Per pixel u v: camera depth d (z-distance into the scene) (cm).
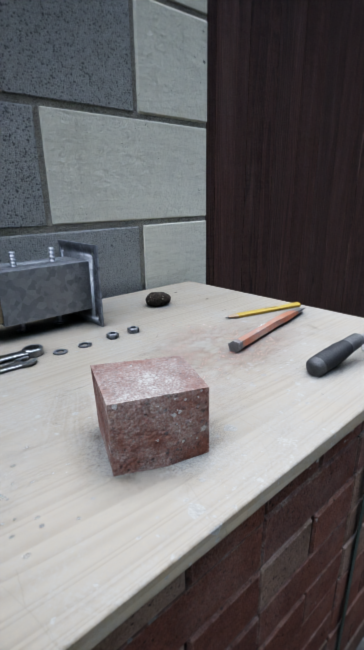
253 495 28.9
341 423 37.7
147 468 31.6
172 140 91.4
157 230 94.5
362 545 61.8
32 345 56.1
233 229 133.0
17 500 28.8
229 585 35.2
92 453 33.9
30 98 69.2
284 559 42.2
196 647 33.6
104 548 24.7
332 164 165.1
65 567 23.5
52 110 72.0
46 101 71.1
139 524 26.5
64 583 22.5
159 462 31.8
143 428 30.3
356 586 66.1
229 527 27.3
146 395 30.1
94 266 64.1
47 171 74.0
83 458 33.3
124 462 30.8
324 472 44.3
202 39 90.1
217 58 111.3
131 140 84.3
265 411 40.0
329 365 47.0
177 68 87.5
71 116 74.5
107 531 26.0
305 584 48.7
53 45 69.4
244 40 116.5
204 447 33.3
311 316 70.7
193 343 58.8
